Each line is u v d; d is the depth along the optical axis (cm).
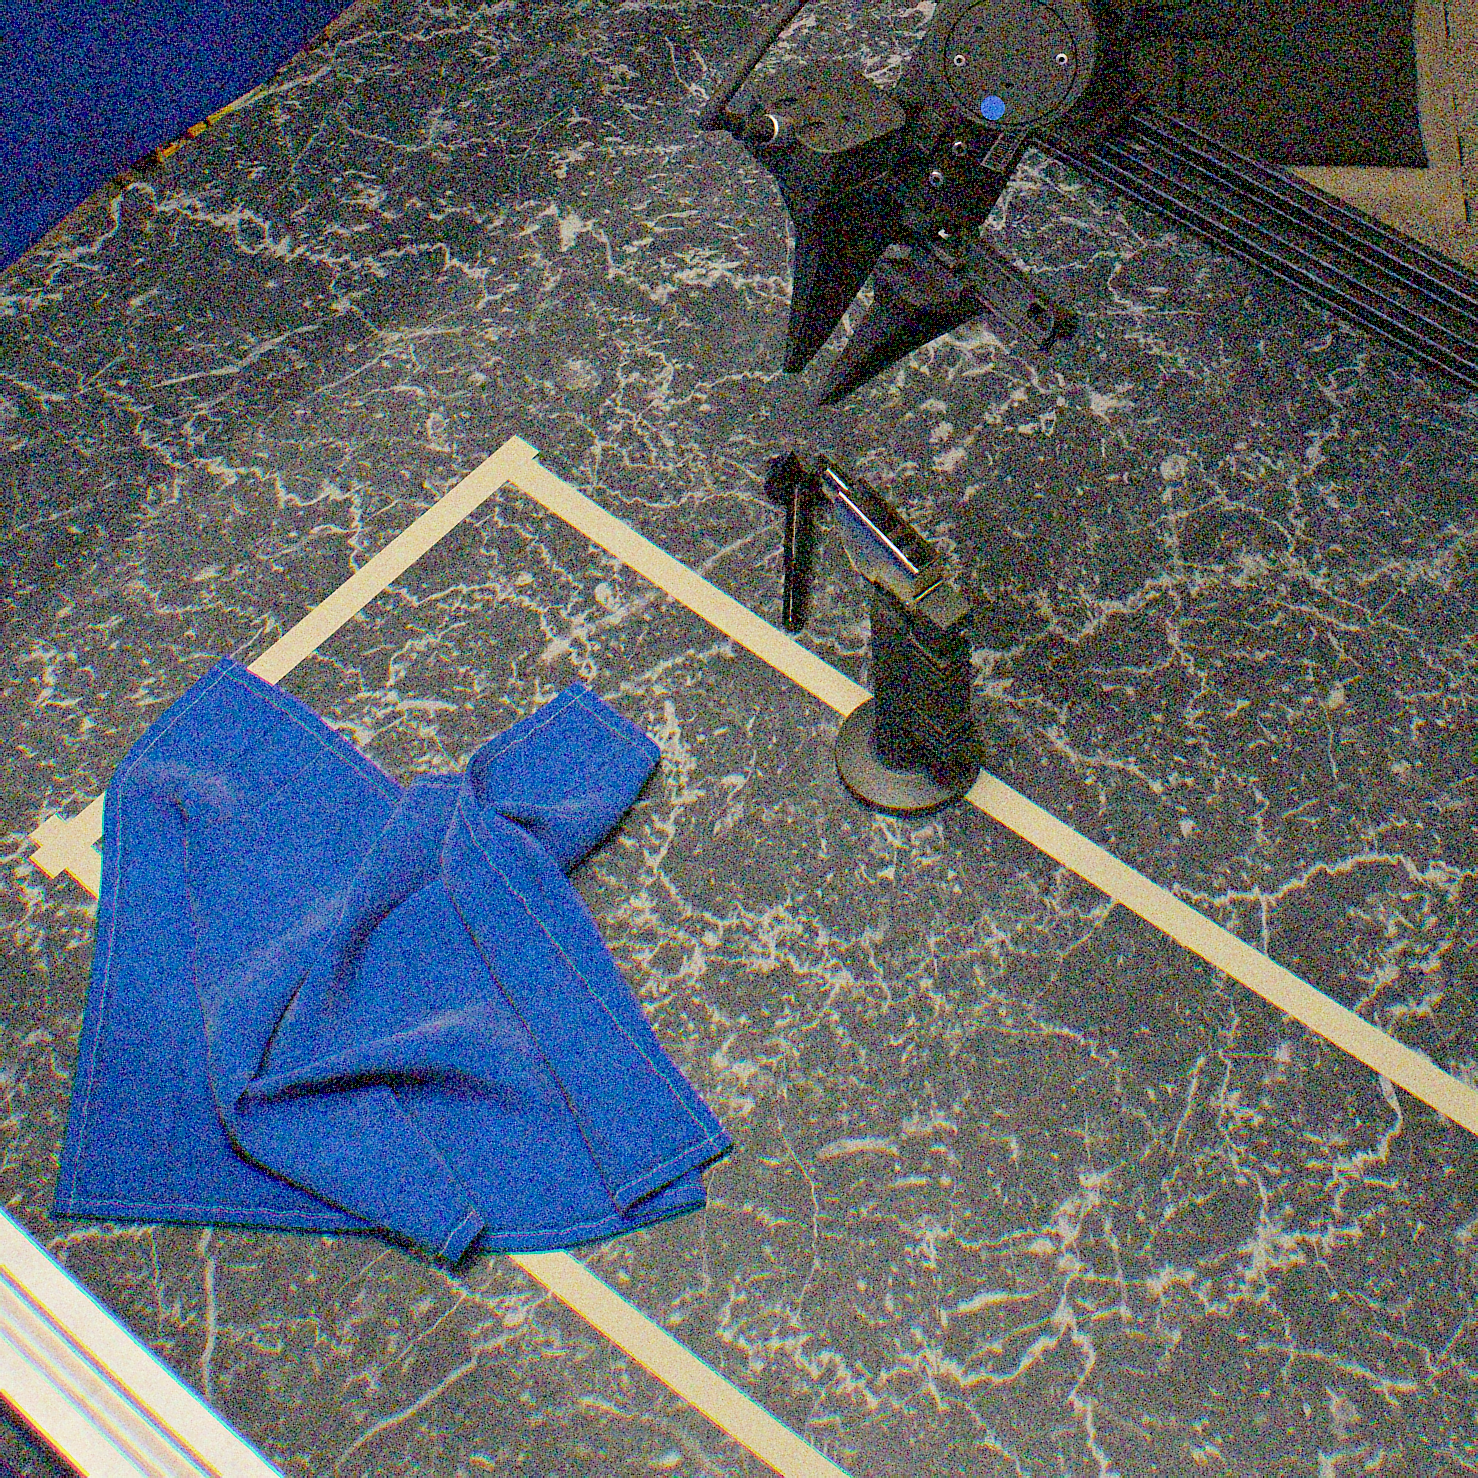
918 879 135.9
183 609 147.2
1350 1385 117.0
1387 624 146.3
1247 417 156.3
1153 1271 121.2
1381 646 145.3
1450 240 269.2
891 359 121.0
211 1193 123.3
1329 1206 123.3
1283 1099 127.2
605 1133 124.4
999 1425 116.0
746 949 133.2
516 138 172.0
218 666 144.4
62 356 159.7
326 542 150.5
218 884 133.6
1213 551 149.8
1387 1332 118.8
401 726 142.2
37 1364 53.3
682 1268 121.4
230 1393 116.4
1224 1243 122.1
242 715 142.2
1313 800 138.8
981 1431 115.8
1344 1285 120.5
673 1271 121.3
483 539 150.6
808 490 150.7
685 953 133.0
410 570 149.2
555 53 177.2
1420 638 145.6
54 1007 130.2
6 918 133.6
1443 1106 126.7
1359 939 133.2
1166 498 152.4
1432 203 272.6
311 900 133.8
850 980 132.0
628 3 180.4
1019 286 115.8
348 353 159.9
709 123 106.7
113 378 158.6
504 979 130.1
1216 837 137.4
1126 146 168.2
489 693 143.6
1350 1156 125.0
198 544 150.3
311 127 172.8
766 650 145.5
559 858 135.0
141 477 153.5
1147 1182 124.3
